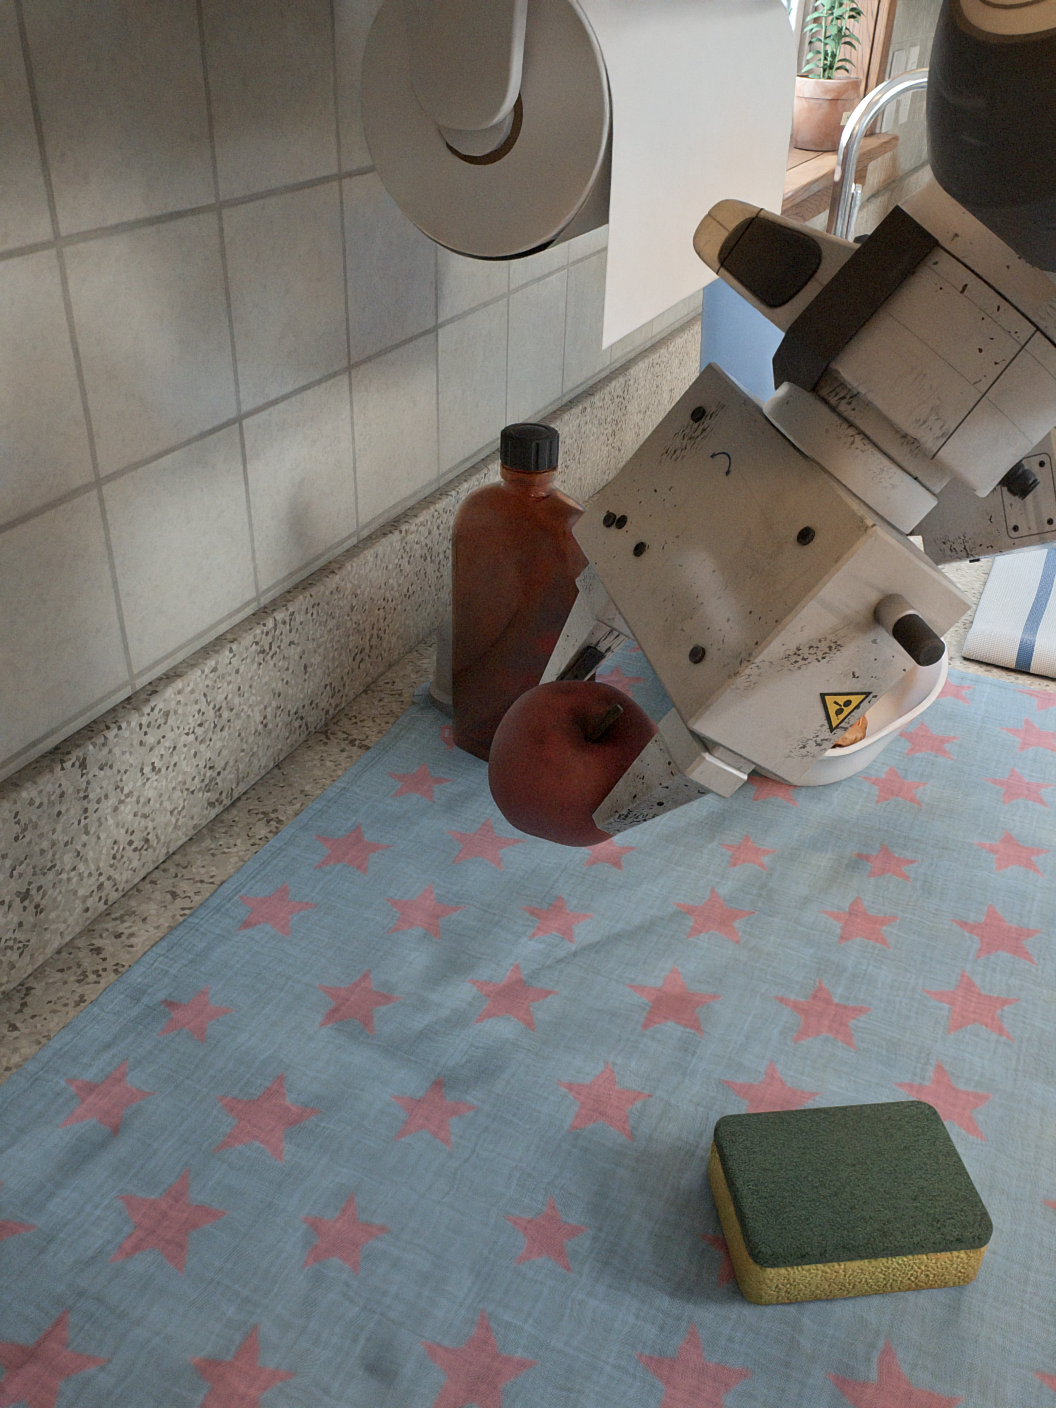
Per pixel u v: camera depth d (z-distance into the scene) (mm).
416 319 794
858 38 1603
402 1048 563
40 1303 454
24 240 498
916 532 664
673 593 422
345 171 684
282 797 727
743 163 644
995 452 385
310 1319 452
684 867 680
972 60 259
